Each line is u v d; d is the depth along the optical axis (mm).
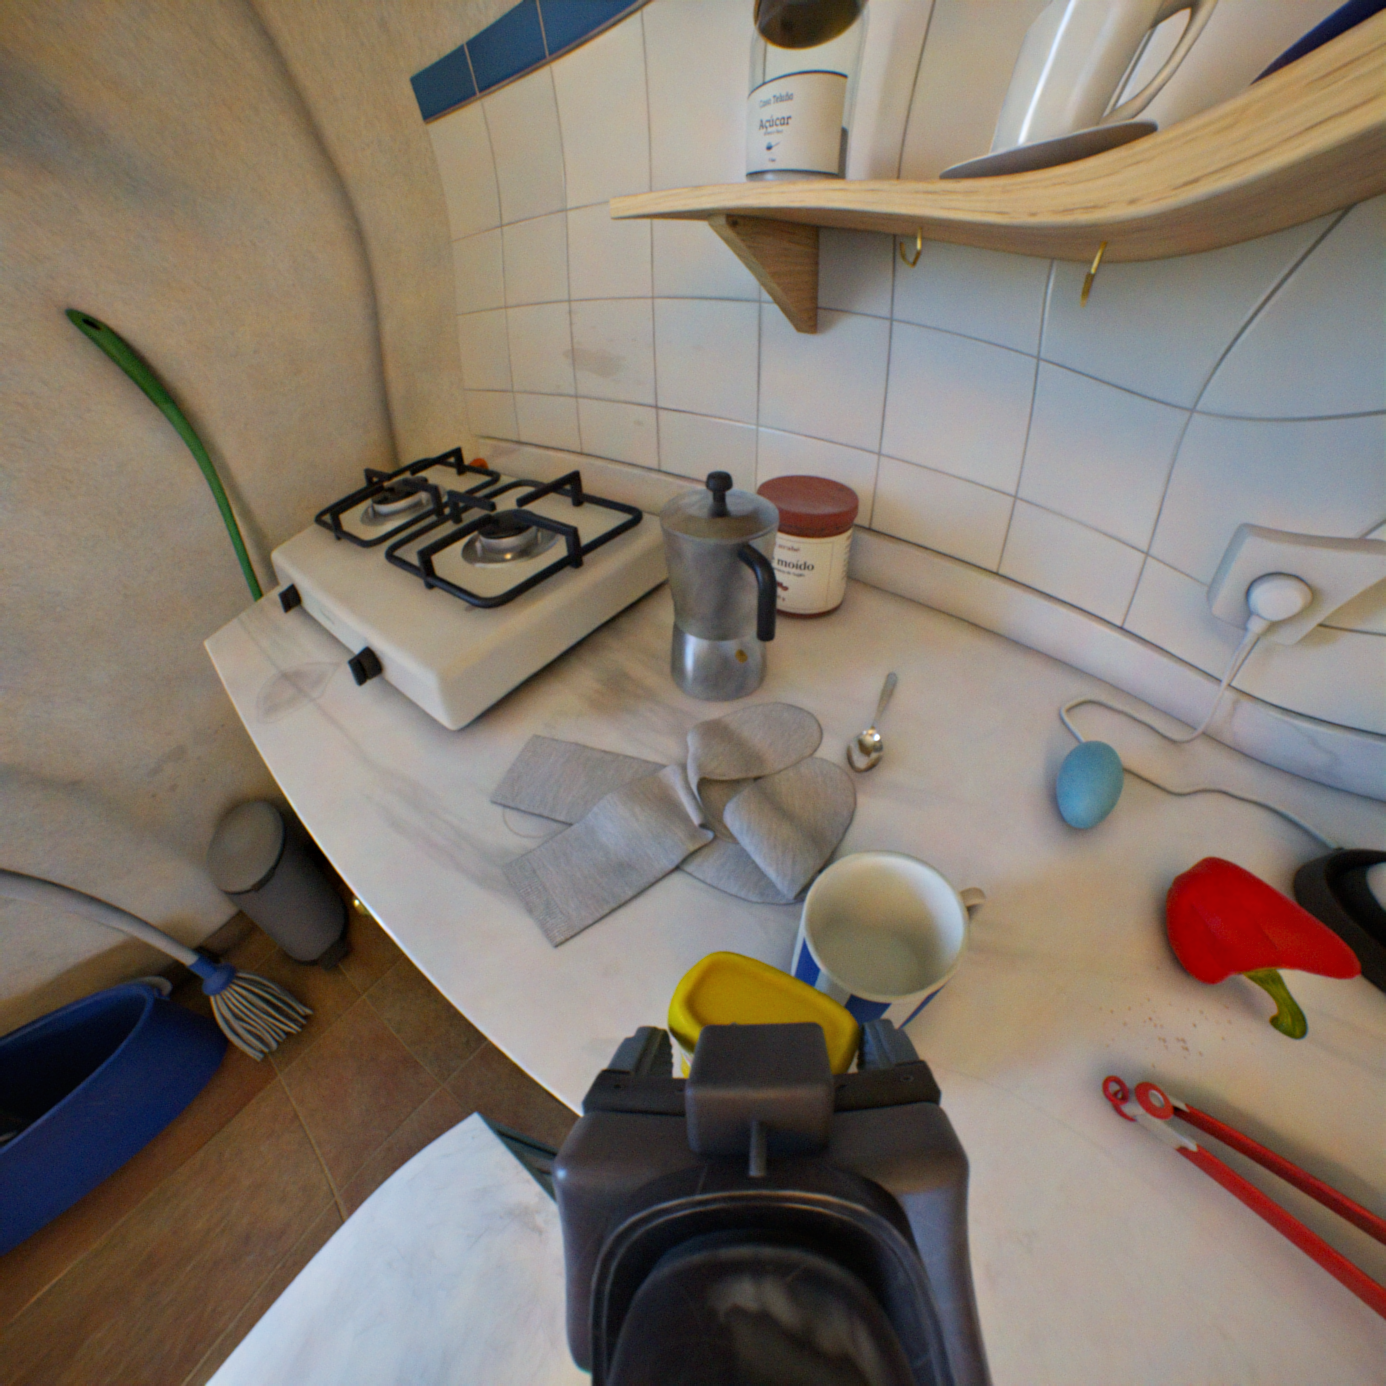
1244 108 185
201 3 681
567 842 417
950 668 561
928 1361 76
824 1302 66
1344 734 397
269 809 1061
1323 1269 222
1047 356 415
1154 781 436
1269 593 345
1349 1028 283
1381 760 394
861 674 555
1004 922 361
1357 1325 215
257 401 819
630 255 592
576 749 483
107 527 718
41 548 687
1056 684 543
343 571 582
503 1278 292
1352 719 399
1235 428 346
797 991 201
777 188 283
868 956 343
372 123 673
